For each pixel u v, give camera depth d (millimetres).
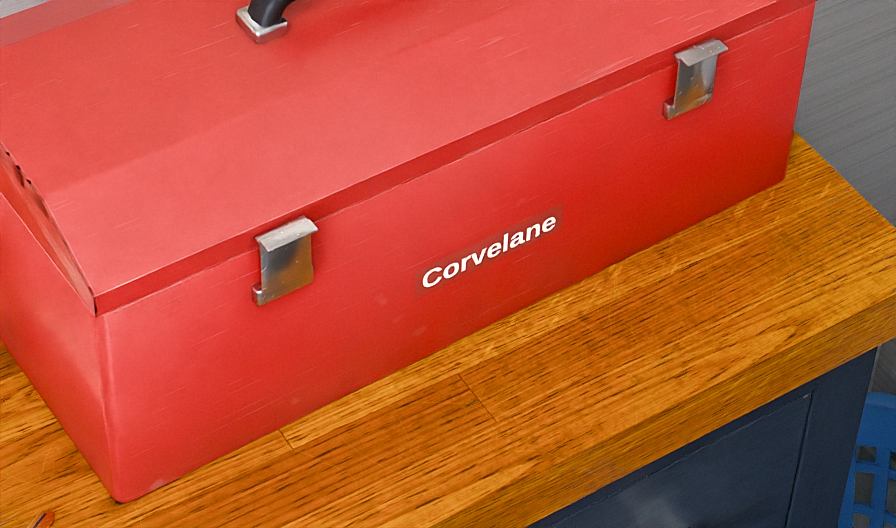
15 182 985
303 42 1057
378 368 1122
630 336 1173
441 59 1067
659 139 1164
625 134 1141
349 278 1063
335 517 1065
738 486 1289
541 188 1121
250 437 1087
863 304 1209
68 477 1064
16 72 1019
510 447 1108
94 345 981
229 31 1057
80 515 1048
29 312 1051
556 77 1088
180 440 1052
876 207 1934
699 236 1234
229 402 1059
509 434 1114
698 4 1139
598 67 1100
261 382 1066
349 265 1057
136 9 1061
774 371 1186
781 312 1198
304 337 1067
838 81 1774
